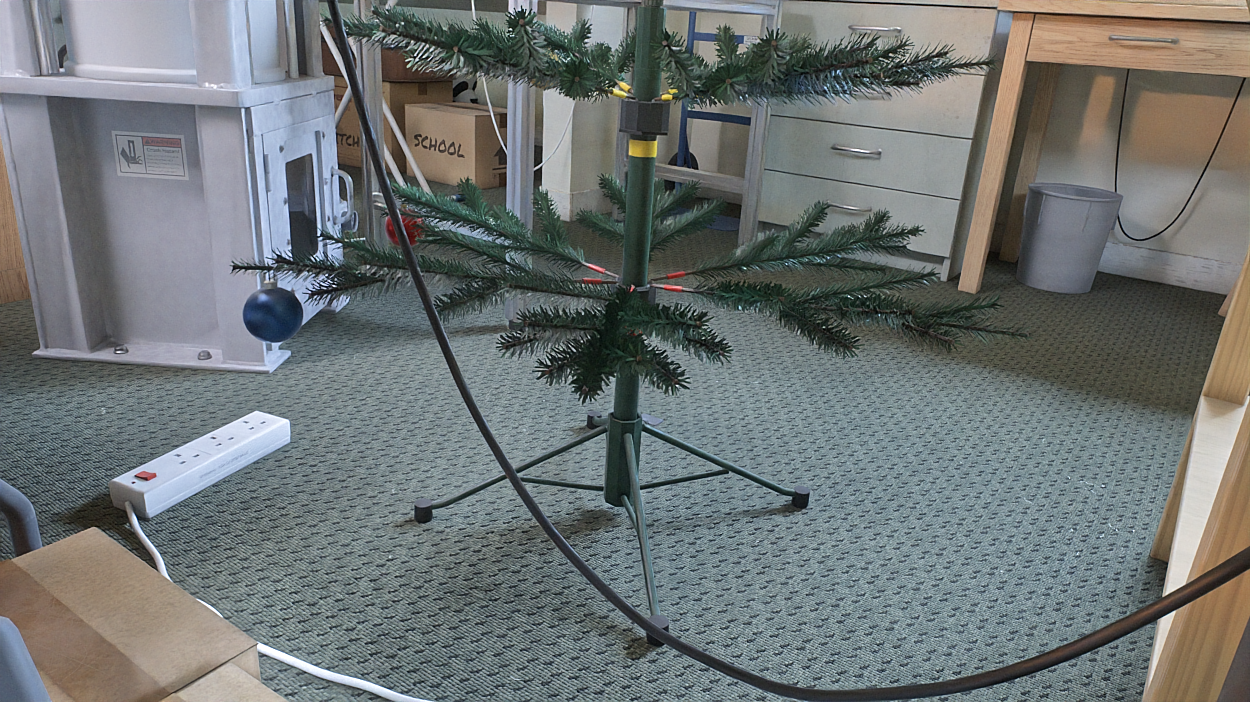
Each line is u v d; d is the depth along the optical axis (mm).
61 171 1444
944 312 852
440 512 1148
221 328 1527
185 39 1413
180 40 1410
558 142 2797
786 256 1069
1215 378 1049
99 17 1382
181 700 579
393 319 1849
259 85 1477
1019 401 1627
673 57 756
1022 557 1129
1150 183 2507
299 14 1711
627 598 1000
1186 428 1554
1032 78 2617
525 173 1727
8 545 1022
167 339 1606
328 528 1097
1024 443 1455
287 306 875
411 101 3453
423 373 1584
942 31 2233
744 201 2507
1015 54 2107
